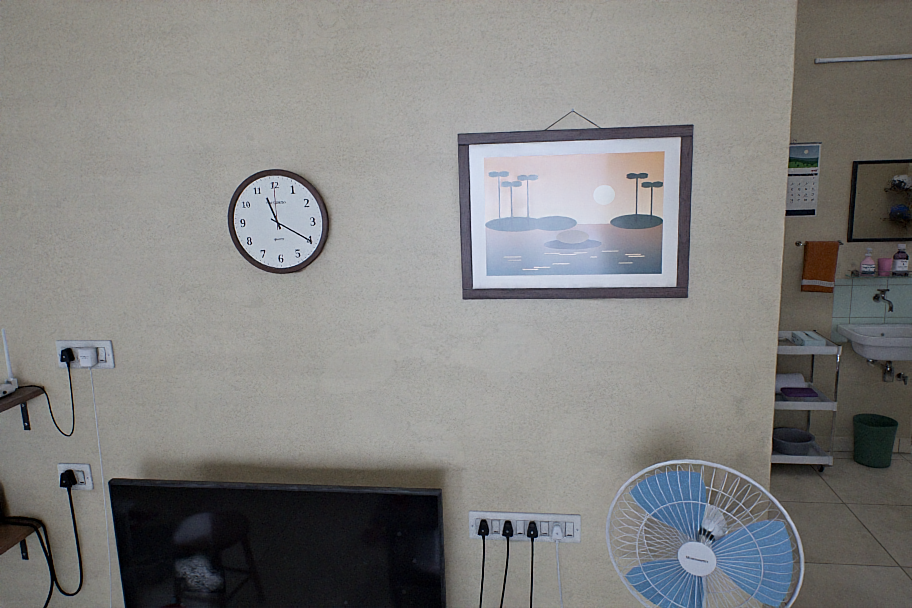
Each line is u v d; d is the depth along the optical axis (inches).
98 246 75.86
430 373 73.56
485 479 75.07
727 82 64.15
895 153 155.66
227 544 70.18
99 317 77.52
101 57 71.69
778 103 63.92
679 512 58.04
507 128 67.60
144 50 70.94
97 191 74.63
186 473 79.91
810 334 158.76
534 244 69.10
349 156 70.22
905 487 150.51
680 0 63.34
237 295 74.79
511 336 71.59
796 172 159.08
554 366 71.60
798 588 56.22
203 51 70.14
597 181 67.11
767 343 68.26
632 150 66.12
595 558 75.14
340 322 73.81
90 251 76.11
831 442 154.34
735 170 65.54
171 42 70.40
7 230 76.96
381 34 67.48
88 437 80.73
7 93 73.83
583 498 73.98
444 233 70.45
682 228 66.46
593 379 71.31
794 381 162.17
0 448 82.66
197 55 70.30
